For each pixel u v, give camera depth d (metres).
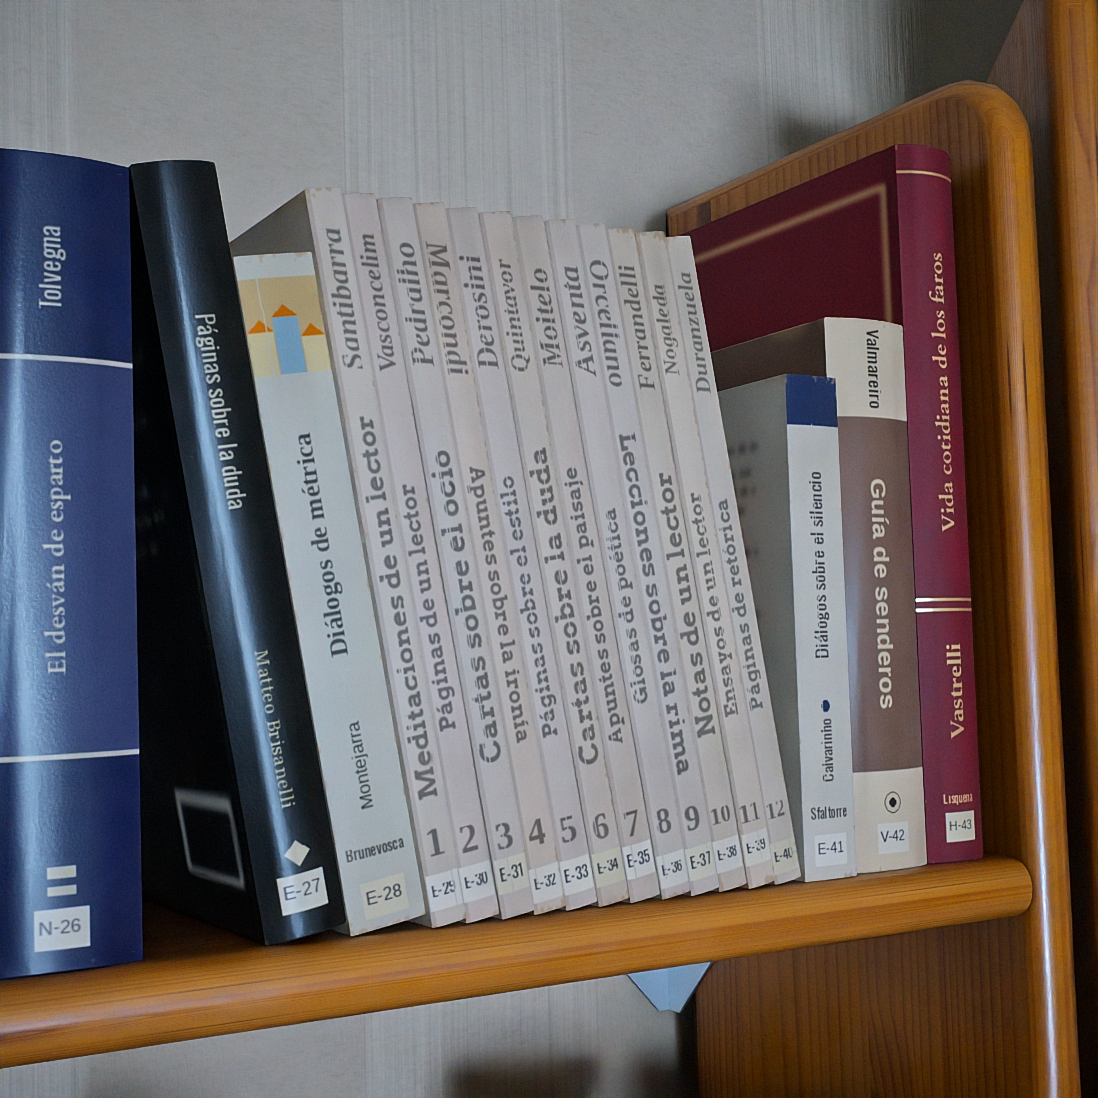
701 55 0.913
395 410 0.520
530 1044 0.811
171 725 0.537
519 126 0.847
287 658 0.497
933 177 0.654
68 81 0.726
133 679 0.475
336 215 0.513
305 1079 0.749
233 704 0.488
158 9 0.750
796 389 0.606
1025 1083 0.641
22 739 0.455
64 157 0.472
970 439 0.670
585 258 0.562
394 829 0.512
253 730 0.489
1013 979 0.647
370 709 0.511
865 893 0.596
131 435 0.481
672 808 0.563
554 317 0.554
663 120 0.896
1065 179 0.671
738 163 0.921
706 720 0.574
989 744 0.659
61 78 0.725
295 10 0.786
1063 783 0.651
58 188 0.471
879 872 0.612
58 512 0.464
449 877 0.517
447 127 0.825
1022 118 0.667
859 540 0.621
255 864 0.489
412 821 0.514
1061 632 0.689
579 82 0.869
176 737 0.534
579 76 0.869
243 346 0.499
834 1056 0.741
